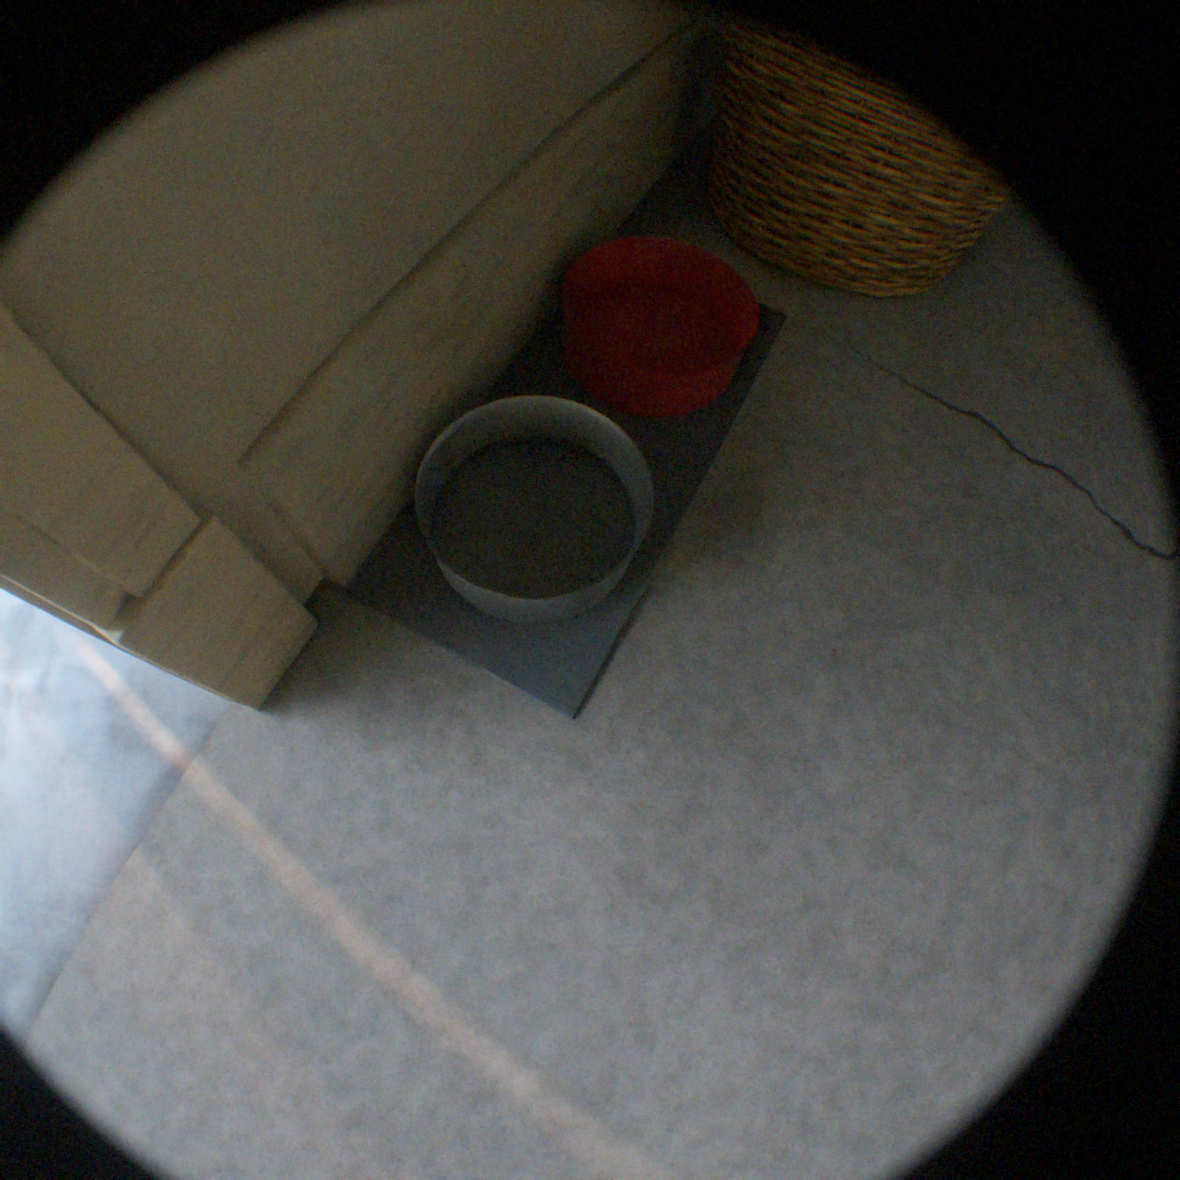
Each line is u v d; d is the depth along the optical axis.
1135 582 0.448
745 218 0.546
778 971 0.354
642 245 0.498
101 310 0.196
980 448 0.492
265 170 0.226
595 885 0.373
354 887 0.372
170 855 0.377
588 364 0.468
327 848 0.381
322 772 0.397
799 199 0.485
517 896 0.371
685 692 0.416
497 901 0.370
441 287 0.370
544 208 0.425
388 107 0.263
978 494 0.475
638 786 0.394
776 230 0.528
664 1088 0.332
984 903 0.364
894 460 0.485
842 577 0.447
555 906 0.369
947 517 0.466
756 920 0.365
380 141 0.273
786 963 0.356
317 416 0.327
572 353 0.482
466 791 0.393
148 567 0.261
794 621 0.434
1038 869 0.370
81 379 0.203
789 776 0.396
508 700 0.414
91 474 0.211
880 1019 0.342
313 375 0.325
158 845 0.379
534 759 0.400
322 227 0.273
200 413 0.267
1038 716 0.408
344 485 0.377
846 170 0.436
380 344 0.346
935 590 0.443
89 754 0.394
